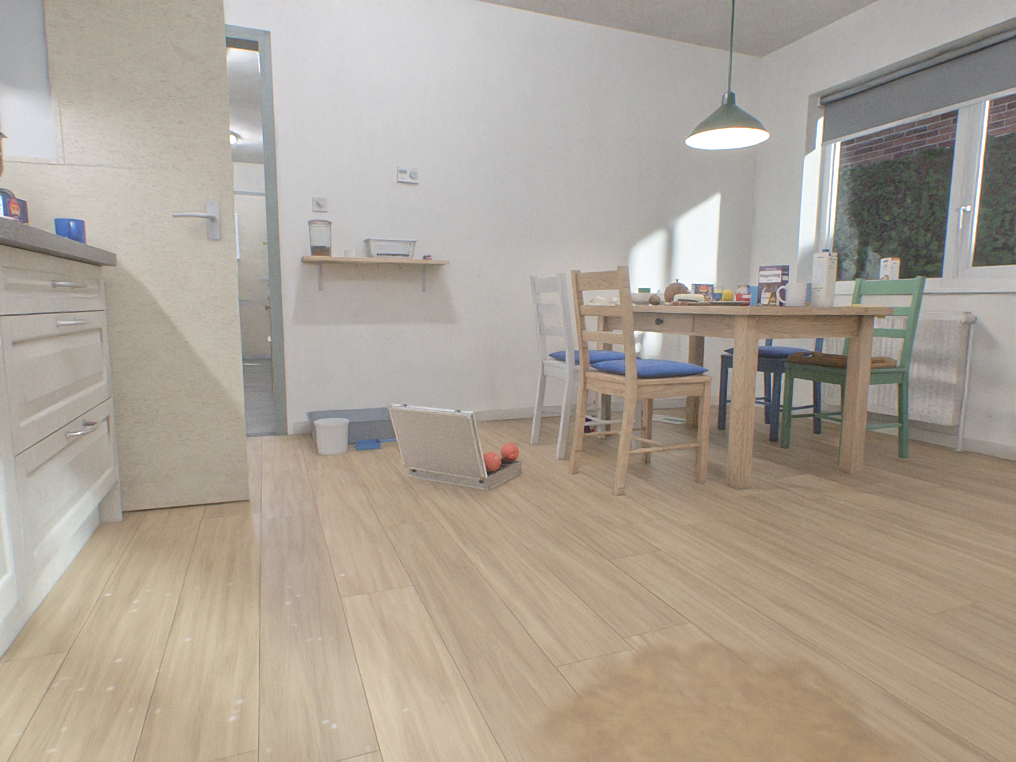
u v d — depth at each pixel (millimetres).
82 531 1897
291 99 3320
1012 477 2740
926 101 3469
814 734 1087
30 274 1405
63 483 1543
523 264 3942
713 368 4620
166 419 2211
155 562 1788
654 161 4208
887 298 3618
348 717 1126
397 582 1671
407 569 1753
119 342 2131
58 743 1055
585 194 4044
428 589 1631
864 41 3682
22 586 1262
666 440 3440
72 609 1514
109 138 2047
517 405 4050
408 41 3508
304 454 3071
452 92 3637
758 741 1069
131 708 1147
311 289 3479
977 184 3336
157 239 2131
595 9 3722
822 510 2281
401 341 3708
